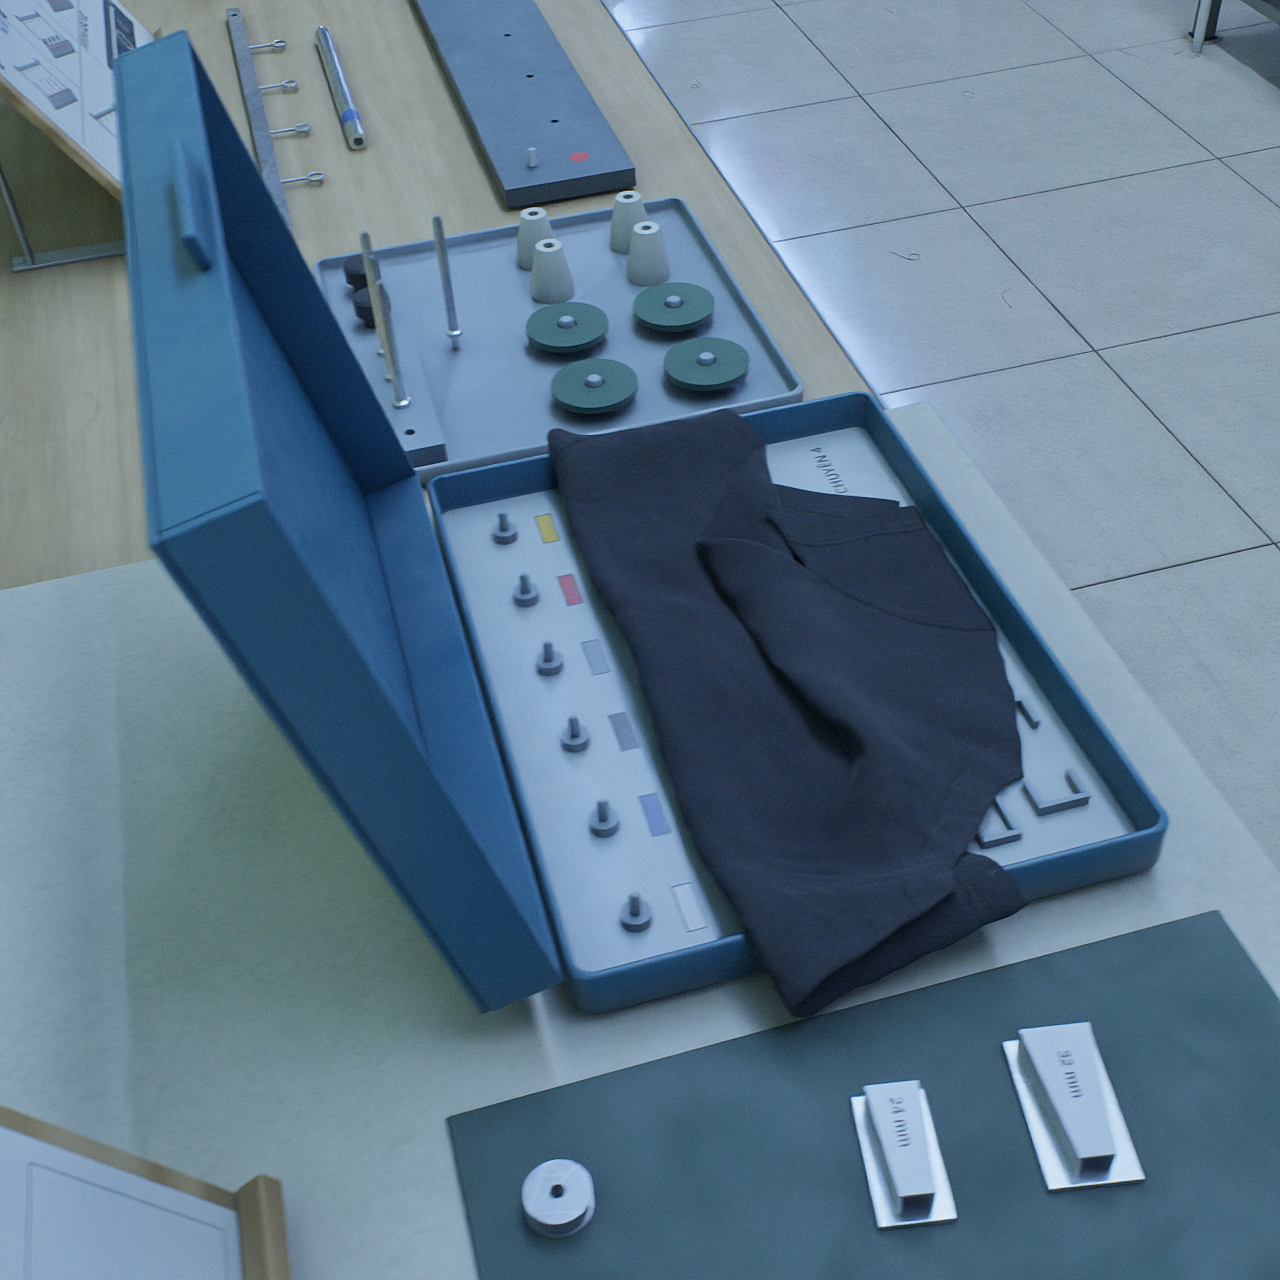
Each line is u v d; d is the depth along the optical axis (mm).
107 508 1022
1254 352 2423
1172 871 702
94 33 1395
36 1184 513
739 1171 603
